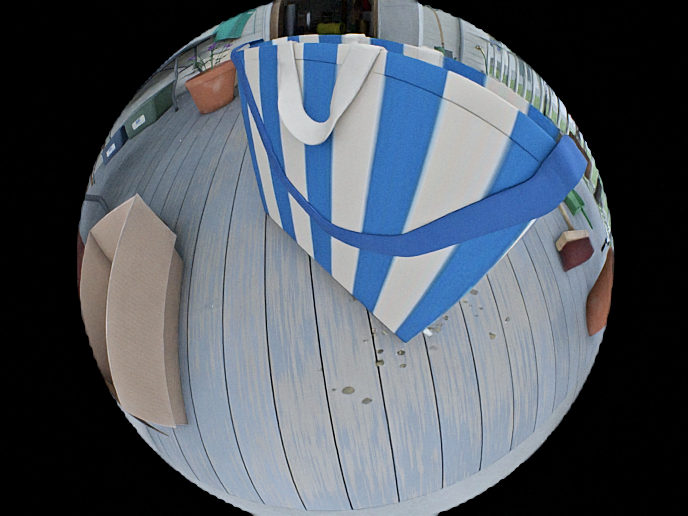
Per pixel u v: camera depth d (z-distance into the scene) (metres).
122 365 0.176
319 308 0.451
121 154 0.959
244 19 0.774
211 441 0.300
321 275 0.483
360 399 0.371
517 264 0.499
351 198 0.278
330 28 2.416
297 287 0.471
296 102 0.221
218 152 0.698
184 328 0.418
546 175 0.098
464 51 1.356
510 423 0.309
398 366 0.400
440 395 0.368
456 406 0.354
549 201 0.106
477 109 0.113
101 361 0.212
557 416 0.250
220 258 0.499
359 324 0.438
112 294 0.205
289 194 0.394
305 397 0.371
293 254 0.505
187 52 0.849
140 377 0.211
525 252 0.516
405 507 0.221
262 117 0.304
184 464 0.226
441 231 0.203
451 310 0.448
